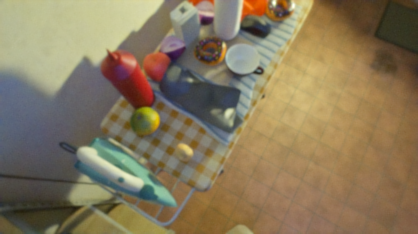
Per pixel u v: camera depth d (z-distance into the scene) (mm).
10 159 582
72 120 711
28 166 645
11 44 455
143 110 601
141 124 589
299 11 761
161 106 670
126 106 672
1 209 577
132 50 806
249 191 1442
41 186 732
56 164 744
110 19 649
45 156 684
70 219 935
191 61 711
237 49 678
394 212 1393
